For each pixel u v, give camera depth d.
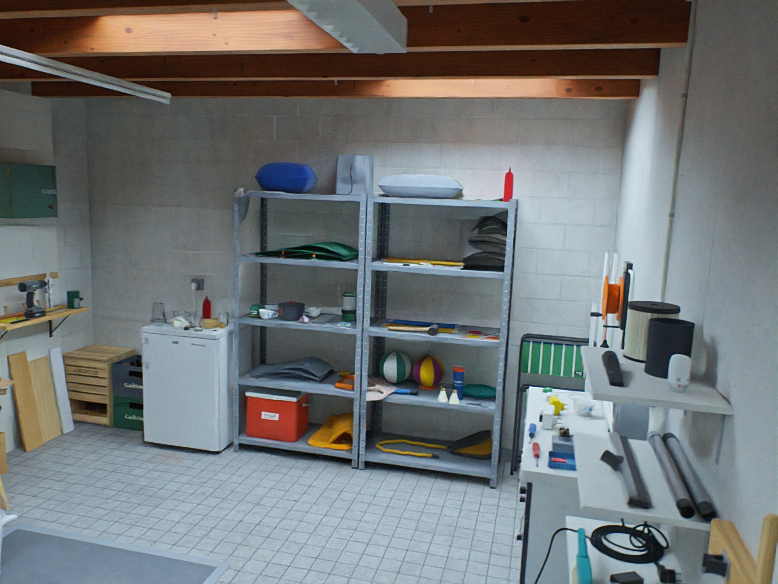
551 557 2.151
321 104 4.343
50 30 2.816
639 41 2.258
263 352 4.723
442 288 4.326
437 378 4.201
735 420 1.388
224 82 3.933
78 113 4.714
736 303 1.445
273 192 4.130
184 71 3.339
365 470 4.173
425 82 3.640
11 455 4.192
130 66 3.409
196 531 3.353
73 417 4.790
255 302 4.679
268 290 4.640
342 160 4.115
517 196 4.121
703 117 1.899
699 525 1.458
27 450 4.243
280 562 3.103
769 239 1.265
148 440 4.371
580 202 4.031
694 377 1.638
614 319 3.703
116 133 4.752
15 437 4.288
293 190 4.260
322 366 4.452
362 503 3.726
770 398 1.195
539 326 4.206
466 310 4.308
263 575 2.995
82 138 4.773
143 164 4.736
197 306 4.801
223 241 4.670
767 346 1.231
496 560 3.193
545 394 2.973
